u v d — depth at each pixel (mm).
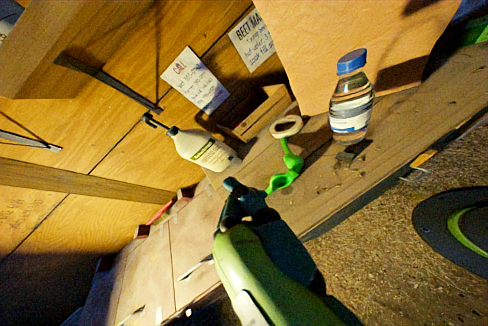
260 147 485
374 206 849
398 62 262
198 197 726
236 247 77
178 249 595
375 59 260
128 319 538
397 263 684
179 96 482
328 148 332
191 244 567
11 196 458
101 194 593
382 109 309
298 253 70
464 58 271
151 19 346
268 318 56
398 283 651
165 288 518
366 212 856
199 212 652
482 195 627
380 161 257
